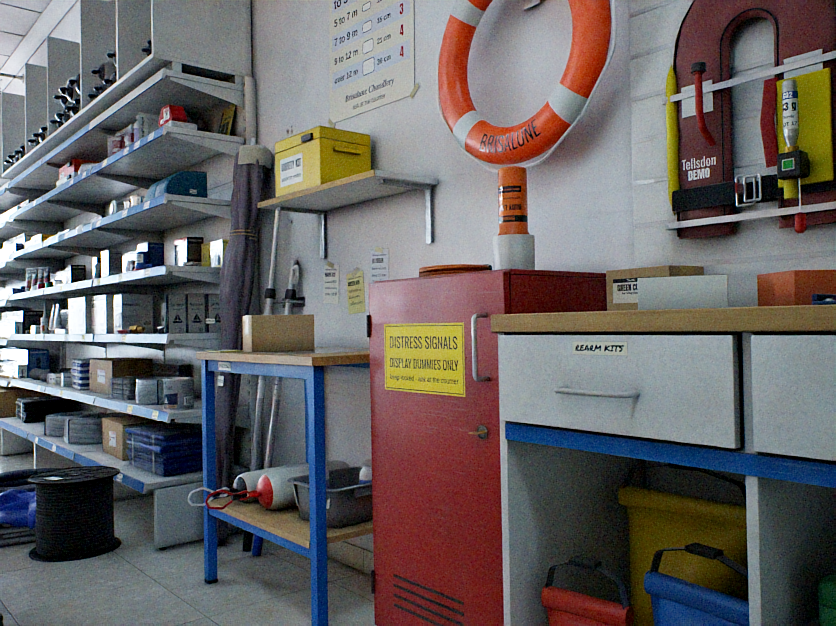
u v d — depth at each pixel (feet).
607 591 5.291
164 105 11.158
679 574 4.641
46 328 15.938
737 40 5.062
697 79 4.929
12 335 17.004
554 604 4.660
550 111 5.949
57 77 14.036
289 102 9.905
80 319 13.494
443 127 7.532
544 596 4.709
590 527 5.182
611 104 5.968
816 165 4.512
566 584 5.000
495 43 6.961
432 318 5.792
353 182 7.409
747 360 3.464
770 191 4.732
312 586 6.589
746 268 5.023
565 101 5.838
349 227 8.837
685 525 4.794
